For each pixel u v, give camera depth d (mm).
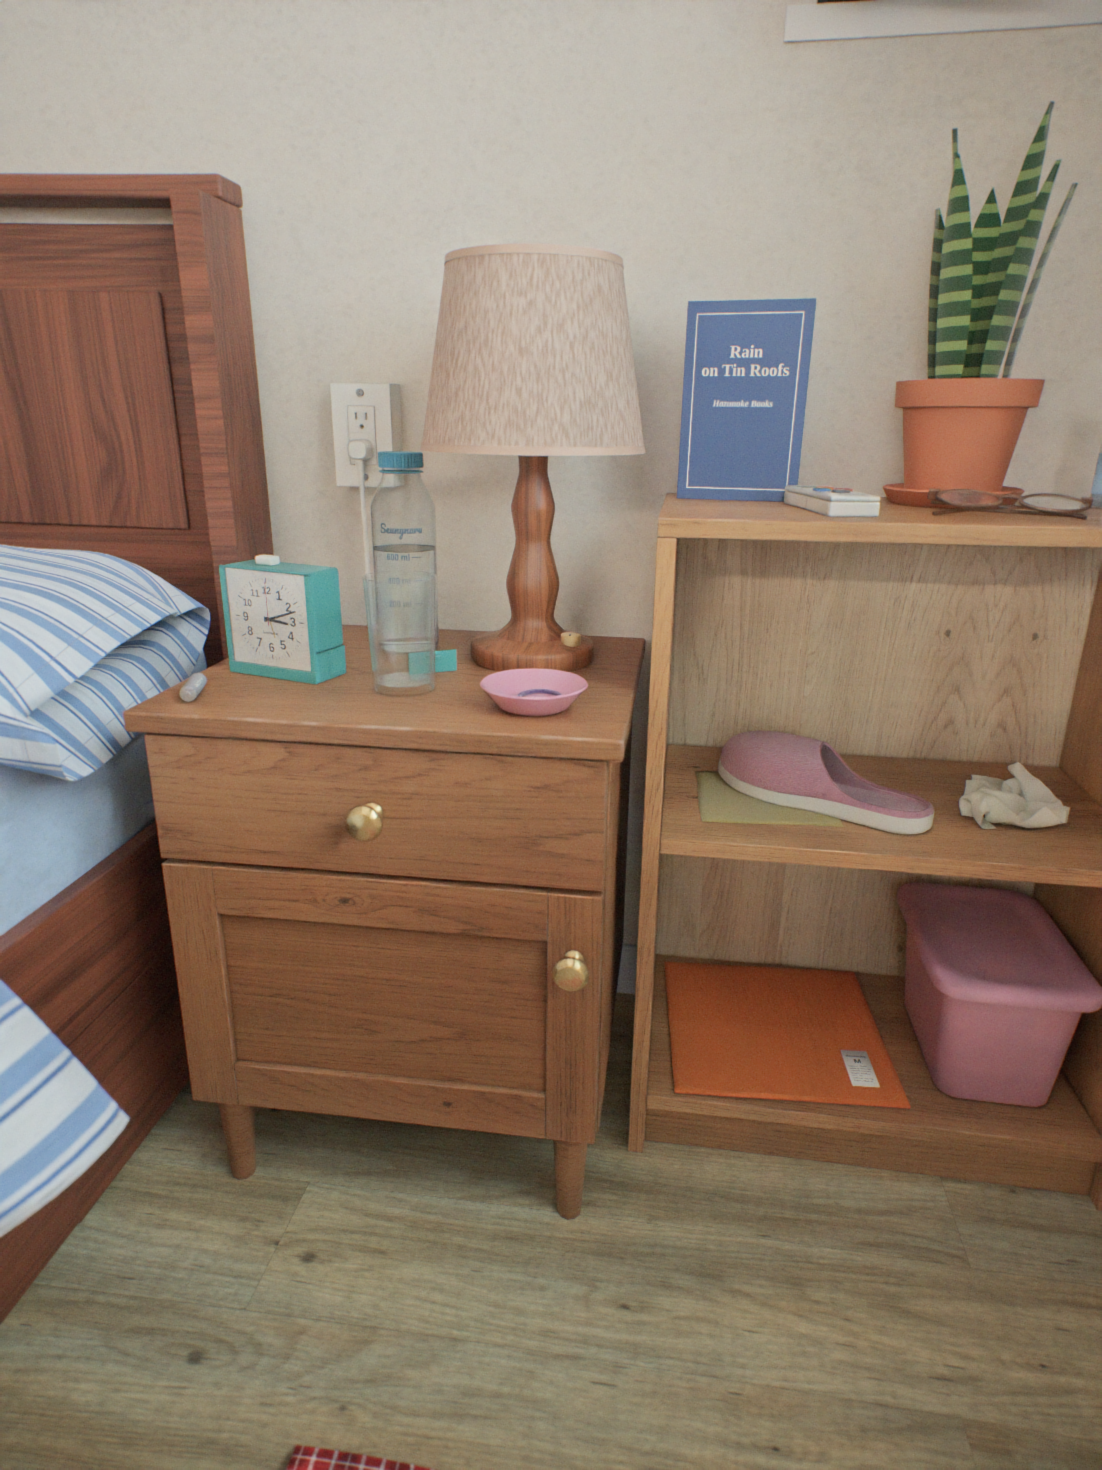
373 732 797
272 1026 933
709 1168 1047
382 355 1126
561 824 808
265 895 875
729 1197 1009
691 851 941
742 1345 853
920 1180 1038
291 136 1065
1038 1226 984
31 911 873
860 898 1247
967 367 978
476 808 815
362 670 967
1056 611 1096
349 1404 799
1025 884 1209
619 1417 791
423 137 1046
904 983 1260
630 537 1154
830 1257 942
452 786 811
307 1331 860
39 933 854
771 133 999
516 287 822
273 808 843
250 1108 1001
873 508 855
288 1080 942
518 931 849
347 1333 858
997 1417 800
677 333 1073
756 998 1214
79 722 906
